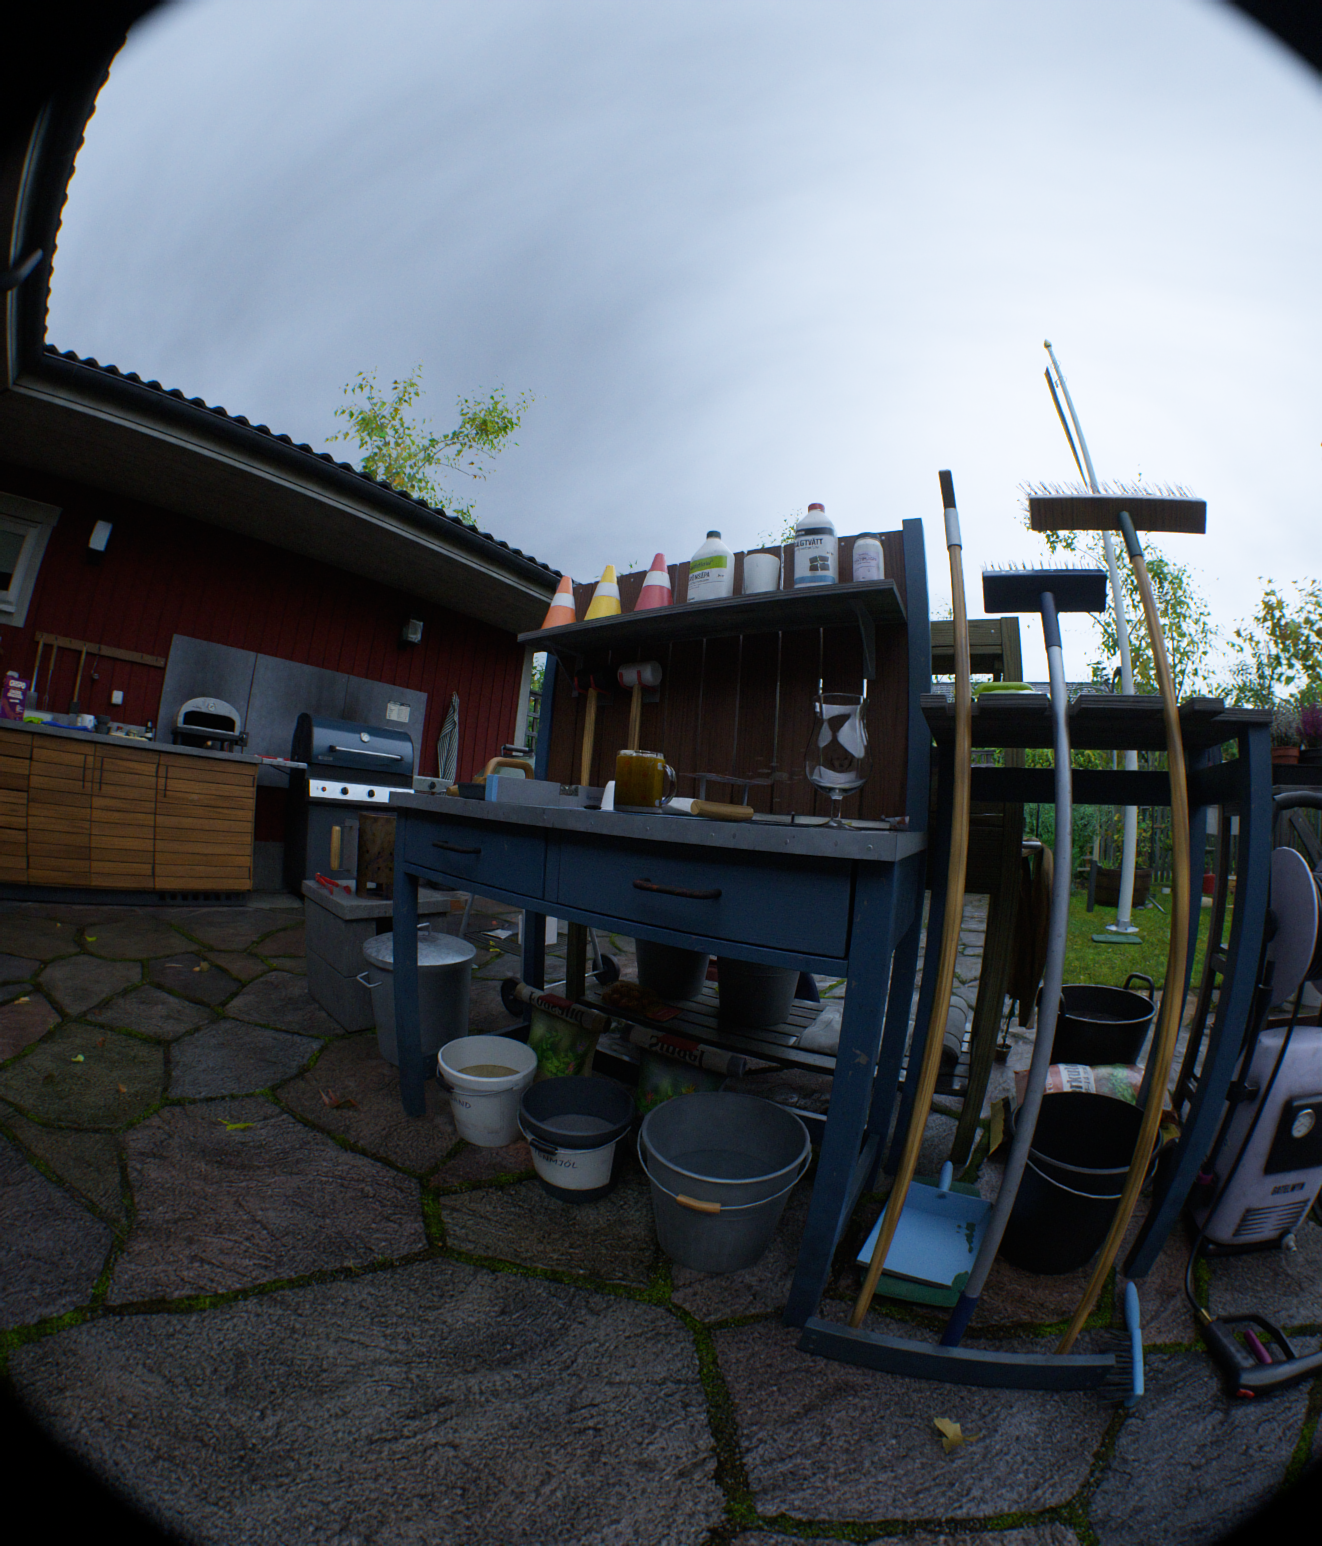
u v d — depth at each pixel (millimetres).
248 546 2628
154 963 1272
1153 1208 470
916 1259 615
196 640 2381
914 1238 673
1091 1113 733
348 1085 1053
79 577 1562
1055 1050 1178
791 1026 1424
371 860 1498
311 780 2711
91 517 1541
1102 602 667
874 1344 419
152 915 1711
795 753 1104
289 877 2858
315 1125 834
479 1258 607
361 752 2995
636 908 731
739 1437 304
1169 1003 455
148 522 1925
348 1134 855
